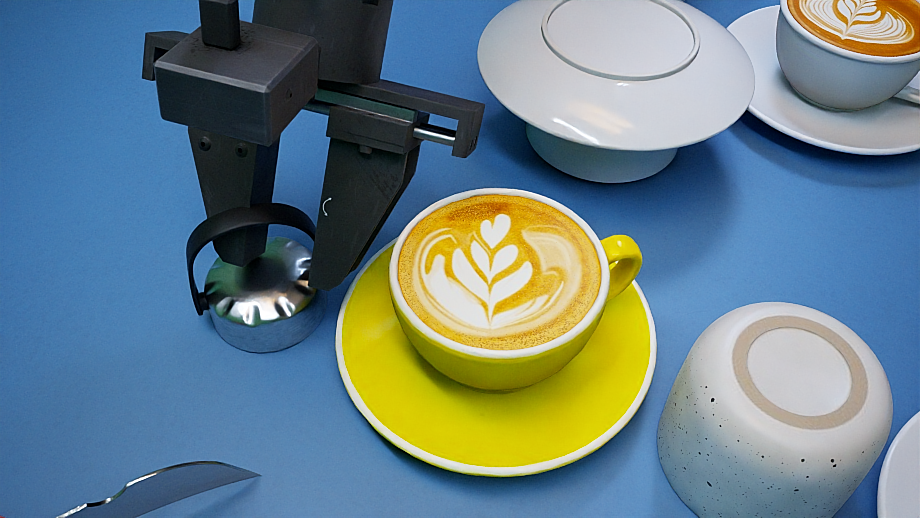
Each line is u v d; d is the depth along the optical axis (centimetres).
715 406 30.4
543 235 35.9
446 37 56.2
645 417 37.2
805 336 32.0
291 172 47.6
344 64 32.8
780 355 31.5
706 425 30.8
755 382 30.6
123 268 42.9
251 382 38.4
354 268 38.7
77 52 55.3
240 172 36.0
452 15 58.0
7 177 47.4
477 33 56.5
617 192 46.6
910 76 46.6
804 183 47.1
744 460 29.9
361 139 33.8
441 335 32.3
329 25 31.9
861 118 49.7
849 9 47.8
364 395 35.7
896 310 41.2
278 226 44.8
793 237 44.4
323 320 40.7
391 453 36.1
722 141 49.4
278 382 38.4
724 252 43.7
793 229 44.8
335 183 35.3
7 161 48.3
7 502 34.4
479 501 34.6
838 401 30.1
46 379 38.4
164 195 46.4
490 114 50.9
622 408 35.3
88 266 43.0
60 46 55.8
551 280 34.3
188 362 39.1
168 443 36.3
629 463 35.8
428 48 55.4
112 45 55.8
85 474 35.3
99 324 40.5
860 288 42.1
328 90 34.1
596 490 35.0
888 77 45.9
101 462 35.7
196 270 42.8
